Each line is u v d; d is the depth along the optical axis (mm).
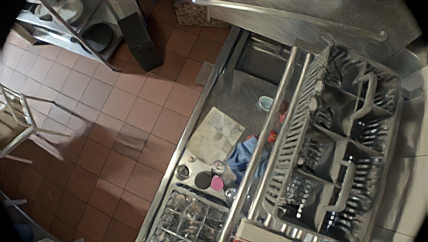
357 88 433
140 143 1948
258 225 465
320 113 512
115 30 1954
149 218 970
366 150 410
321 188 426
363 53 573
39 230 1599
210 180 873
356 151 444
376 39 468
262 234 448
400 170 474
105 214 1826
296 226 366
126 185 1876
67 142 1950
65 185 1872
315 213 406
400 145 506
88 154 1929
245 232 449
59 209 1828
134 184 1878
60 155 1926
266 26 656
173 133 1965
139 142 1950
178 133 1965
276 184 429
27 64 2120
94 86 2057
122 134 1964
